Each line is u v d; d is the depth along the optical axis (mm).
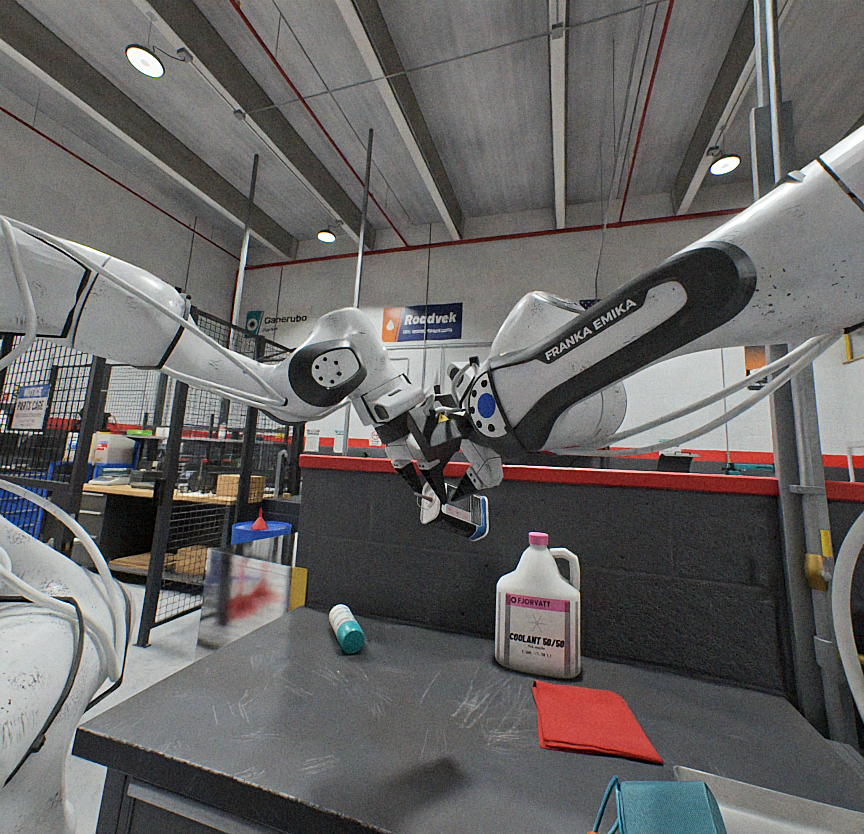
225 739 653
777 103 1035
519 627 916
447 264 7859
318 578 1259
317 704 750
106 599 382
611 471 1049
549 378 344
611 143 5869
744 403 339
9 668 264
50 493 5589
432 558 1163
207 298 8549
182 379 482
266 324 8951
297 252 9016
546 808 553
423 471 638
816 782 639
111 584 383
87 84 5103
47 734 272
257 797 565
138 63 3951
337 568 1245
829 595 875
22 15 4532
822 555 869
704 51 4565
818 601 858
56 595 349
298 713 722
